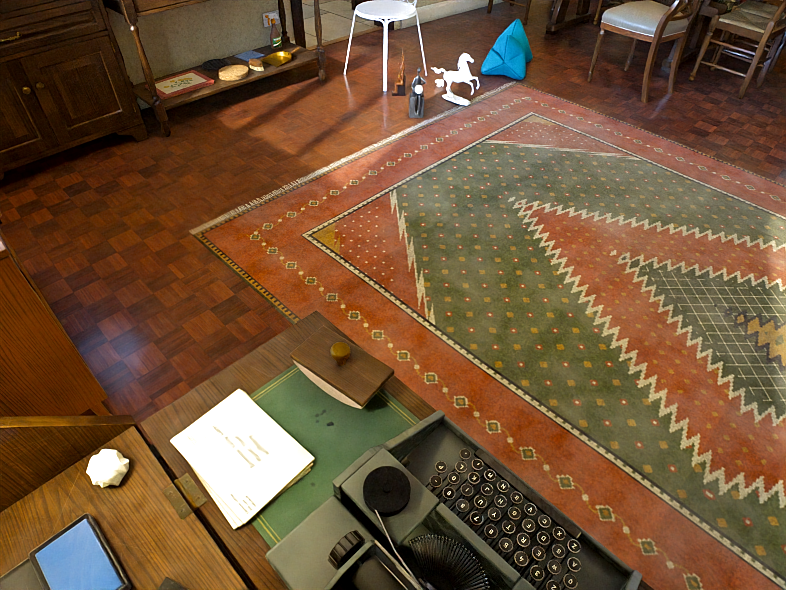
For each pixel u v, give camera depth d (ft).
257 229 7.180
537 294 6.353
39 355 3.810
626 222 7.497
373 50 12.494
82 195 7.759
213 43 10.334
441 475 2.013
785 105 10.921
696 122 10.080
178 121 9.580
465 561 1.612
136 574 1.766
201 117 9.709
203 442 2.121
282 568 1.601
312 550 1.645
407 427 2.237
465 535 1.599
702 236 7.301
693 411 5.155
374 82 11.043
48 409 4.118
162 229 7.171
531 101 10.485
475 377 5.423
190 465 2.065
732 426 5.030
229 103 10.172
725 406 5.203
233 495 1.961
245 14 10.494
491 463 1.976
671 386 5.379
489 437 4.913
